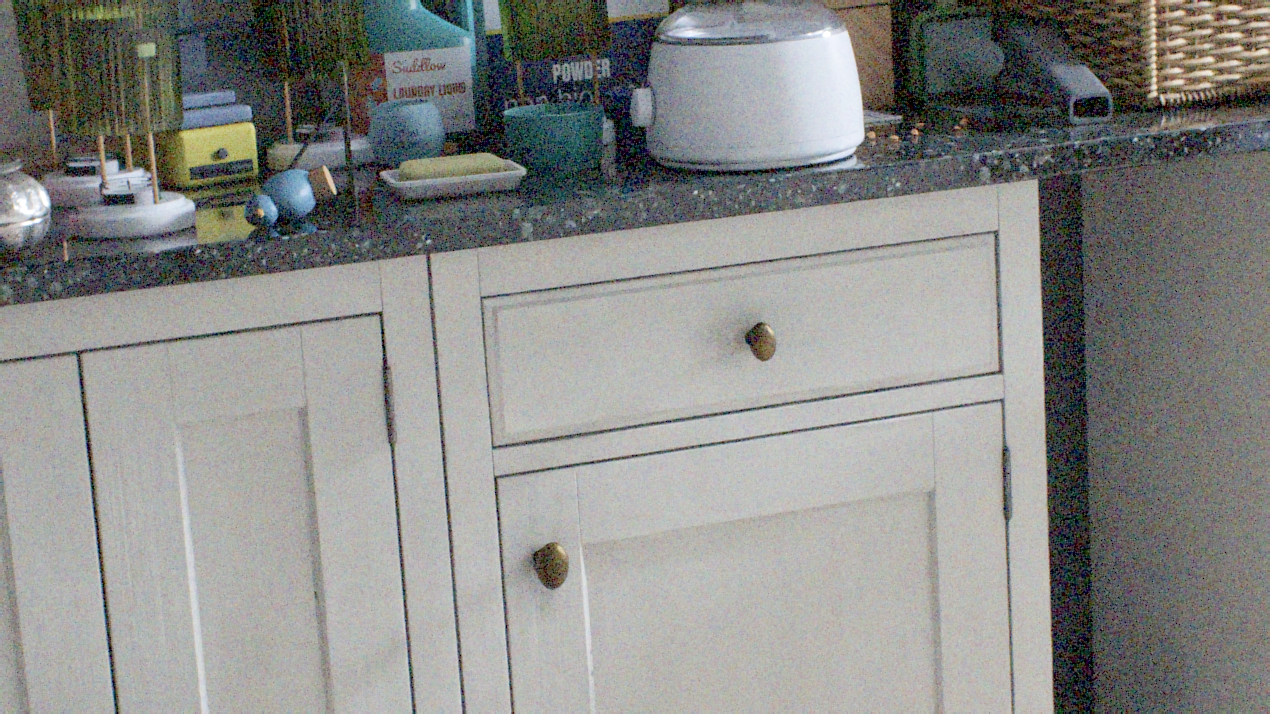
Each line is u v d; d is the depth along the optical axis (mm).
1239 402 2601
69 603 2136
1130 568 2841
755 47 2260
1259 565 2606
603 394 2266
